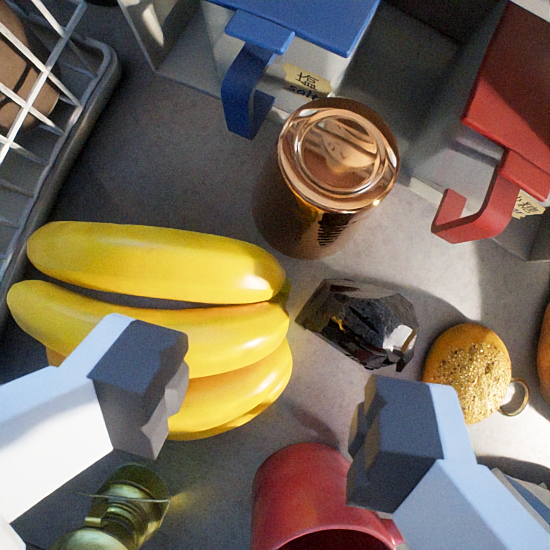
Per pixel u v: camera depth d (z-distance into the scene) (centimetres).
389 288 25.0
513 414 25.1
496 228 17.2
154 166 24.1
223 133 24.4
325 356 24.7
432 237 25.2
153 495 21.3
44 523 23.4
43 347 23.5
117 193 23.9
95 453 5.2
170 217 24.1
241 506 24.3
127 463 23.5
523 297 25.7
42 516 23.4
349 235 19.2
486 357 21.9
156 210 24.1
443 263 25.3
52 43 23.2
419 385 5.5
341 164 14.3
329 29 14.7
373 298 15.5
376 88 24.5
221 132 24.4
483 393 21.6
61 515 23.5
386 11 25.2
